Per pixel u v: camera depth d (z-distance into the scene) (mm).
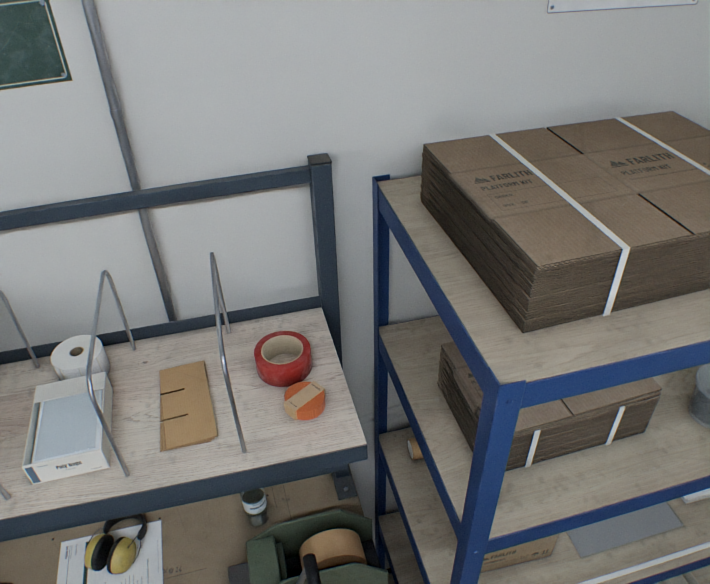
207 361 1183
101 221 1140
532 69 1167
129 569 1509
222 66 1022
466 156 1023
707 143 1050
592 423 1097
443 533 1465
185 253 1230
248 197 1189
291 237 1271
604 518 1075
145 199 1068
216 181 1086
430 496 1551
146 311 1293
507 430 808
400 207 1127
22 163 1034
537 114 1233
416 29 1064
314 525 1425
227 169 1141
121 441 1027
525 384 755
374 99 1128
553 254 779
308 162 1125
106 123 1030
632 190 915
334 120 1134
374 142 1183
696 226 826
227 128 1092
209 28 978
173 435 1025
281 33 1012
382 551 2169
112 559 1454
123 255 1197
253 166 1151
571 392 798
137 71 991
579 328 840
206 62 1011
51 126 1009
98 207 1054
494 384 760
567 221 845
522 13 1092
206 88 1038
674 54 1222
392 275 1402
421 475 1604
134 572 1502
